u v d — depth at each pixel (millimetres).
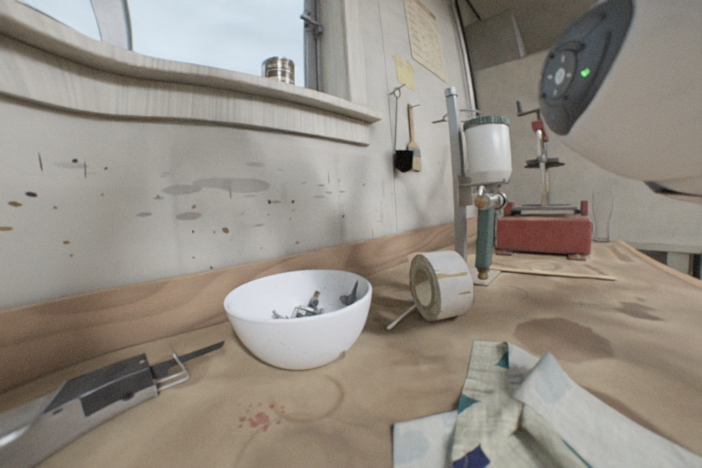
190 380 221
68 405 144
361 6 619
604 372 181
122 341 263
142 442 144
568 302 336
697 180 115
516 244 709
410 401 197
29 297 219
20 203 214
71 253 238
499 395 175
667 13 80
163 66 273
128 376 168
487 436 133
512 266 587
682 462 125
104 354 247
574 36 104
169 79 300
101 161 259
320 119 516
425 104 860
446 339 297
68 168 235
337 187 570
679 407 154
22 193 215
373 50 656
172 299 320
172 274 336
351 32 575
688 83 83
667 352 202
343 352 250
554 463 117
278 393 214
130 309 275
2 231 210
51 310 218
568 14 1443
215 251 385
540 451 125
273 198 459
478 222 466
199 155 362
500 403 161
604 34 89
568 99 111
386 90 697
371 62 650
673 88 84
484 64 1218
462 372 228
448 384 213
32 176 219
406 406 191
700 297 306
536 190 1128
